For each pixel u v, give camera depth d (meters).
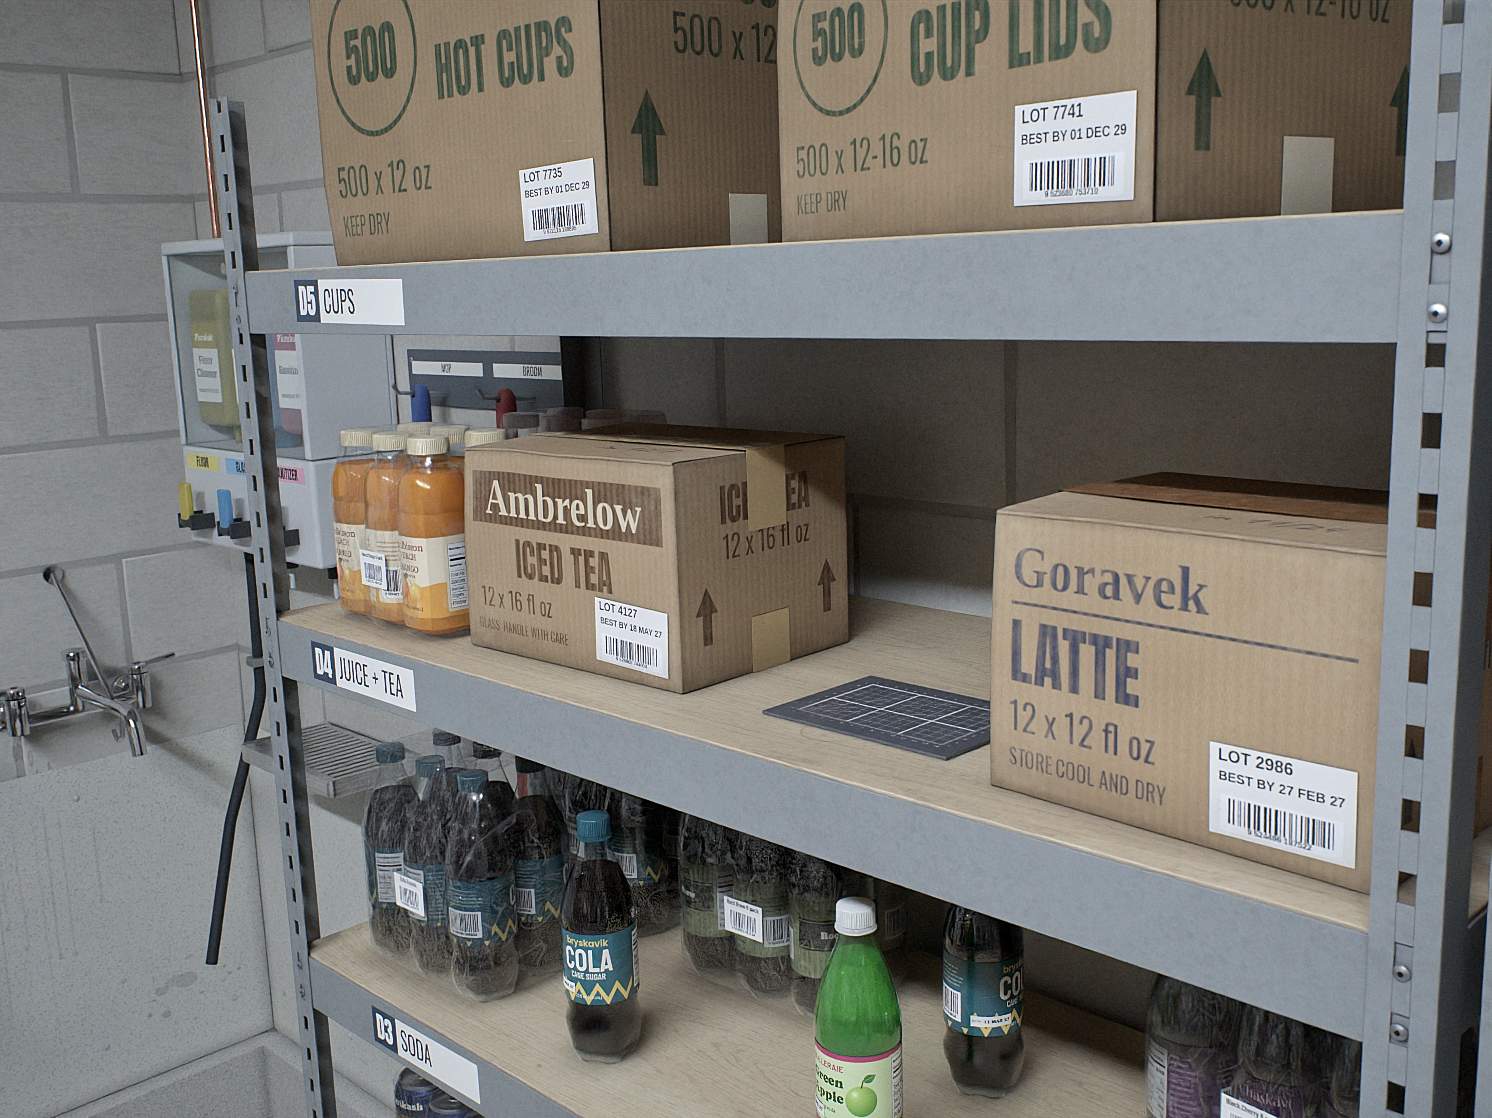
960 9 0.931
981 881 0.935
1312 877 0.823
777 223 1.341
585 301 1.123
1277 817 0.832
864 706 1.168
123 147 2.474
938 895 0.963
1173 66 0.818
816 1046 1.170
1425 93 0.675
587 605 1.293
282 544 1.594
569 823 1.681
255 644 2.450
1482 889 0.803
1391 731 0.732
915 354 1.506
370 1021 1.553
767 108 1.316
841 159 1.047
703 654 1.240
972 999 1.281
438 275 1.255
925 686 1.230
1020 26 0.891
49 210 2.403
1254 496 0.947
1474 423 0.685
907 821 0.972
